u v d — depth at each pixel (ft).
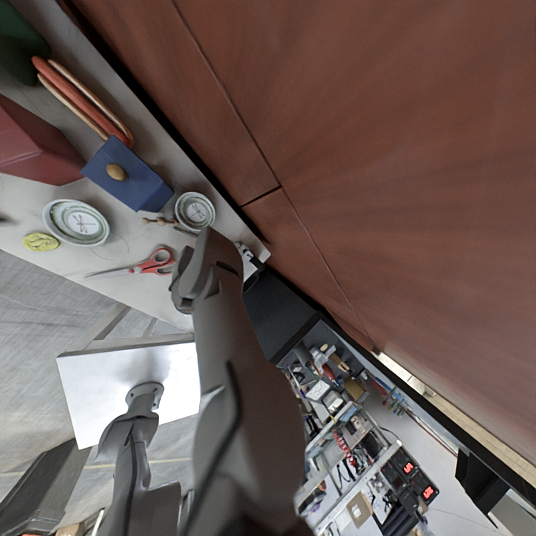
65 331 3.252
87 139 0.834
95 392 1.274
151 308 1.294
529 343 0.315
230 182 1.014
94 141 0.846
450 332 0.480
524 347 0.330
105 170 0.680
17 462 3.851
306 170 0.416
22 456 3.847
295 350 2.068
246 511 0.214
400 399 1.606
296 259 1.268
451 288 0.355
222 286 0.517
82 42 0.723
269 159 0.504
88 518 5.614
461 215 0.240
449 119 0.180
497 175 0.185
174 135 1.180
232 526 0.190
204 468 0.278
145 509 0.486
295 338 2.113
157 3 0.364
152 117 0.899
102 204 0.948
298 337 2.095
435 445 7.199
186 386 1.650
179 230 1.159
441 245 0.298
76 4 0.710
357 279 0.692
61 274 0.991
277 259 2.079
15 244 0.867
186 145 1.138
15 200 0.812
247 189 0.871
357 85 0.217
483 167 0.188
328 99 0.255
